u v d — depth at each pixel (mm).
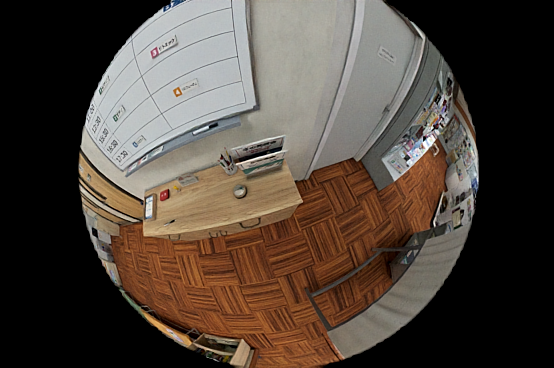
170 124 402
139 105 230
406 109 723
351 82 595
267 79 431
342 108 800
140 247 907
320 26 232
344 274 992
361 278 919
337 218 1353
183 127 453
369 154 1543
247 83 411
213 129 470
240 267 1078
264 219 853
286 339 464
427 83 291
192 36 155
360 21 155
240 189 657
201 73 298
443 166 1761
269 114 602
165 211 608
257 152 534
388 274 839
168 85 262
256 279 1013
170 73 228
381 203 1404
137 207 799
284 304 840
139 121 282
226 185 718
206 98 396
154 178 624
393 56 342
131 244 849
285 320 696
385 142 1193
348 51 337
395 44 232
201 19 108
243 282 983
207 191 696
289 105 588
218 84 368
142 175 535
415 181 1543
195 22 108
